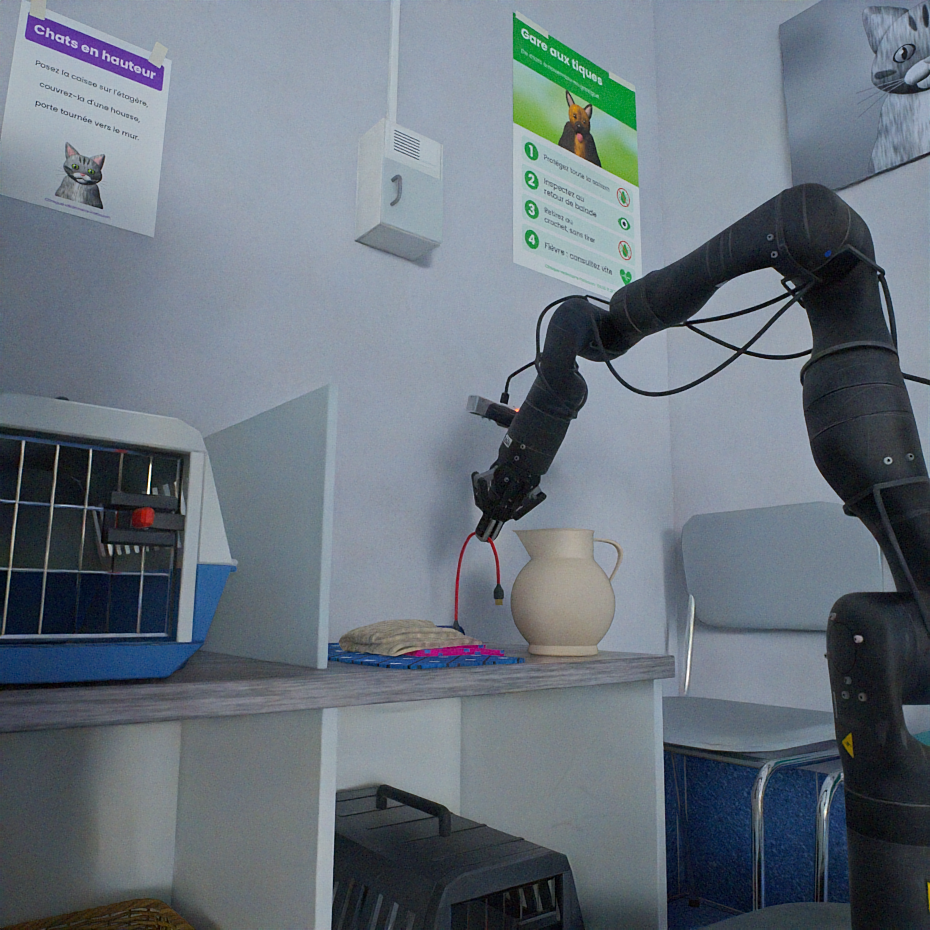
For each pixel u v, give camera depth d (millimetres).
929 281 1435
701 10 1939
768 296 1700
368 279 1368
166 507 667
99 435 635
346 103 1387
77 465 910
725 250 826
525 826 1192
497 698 1277
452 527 1413
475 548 1441
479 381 1501
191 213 1176
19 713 560
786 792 1526
